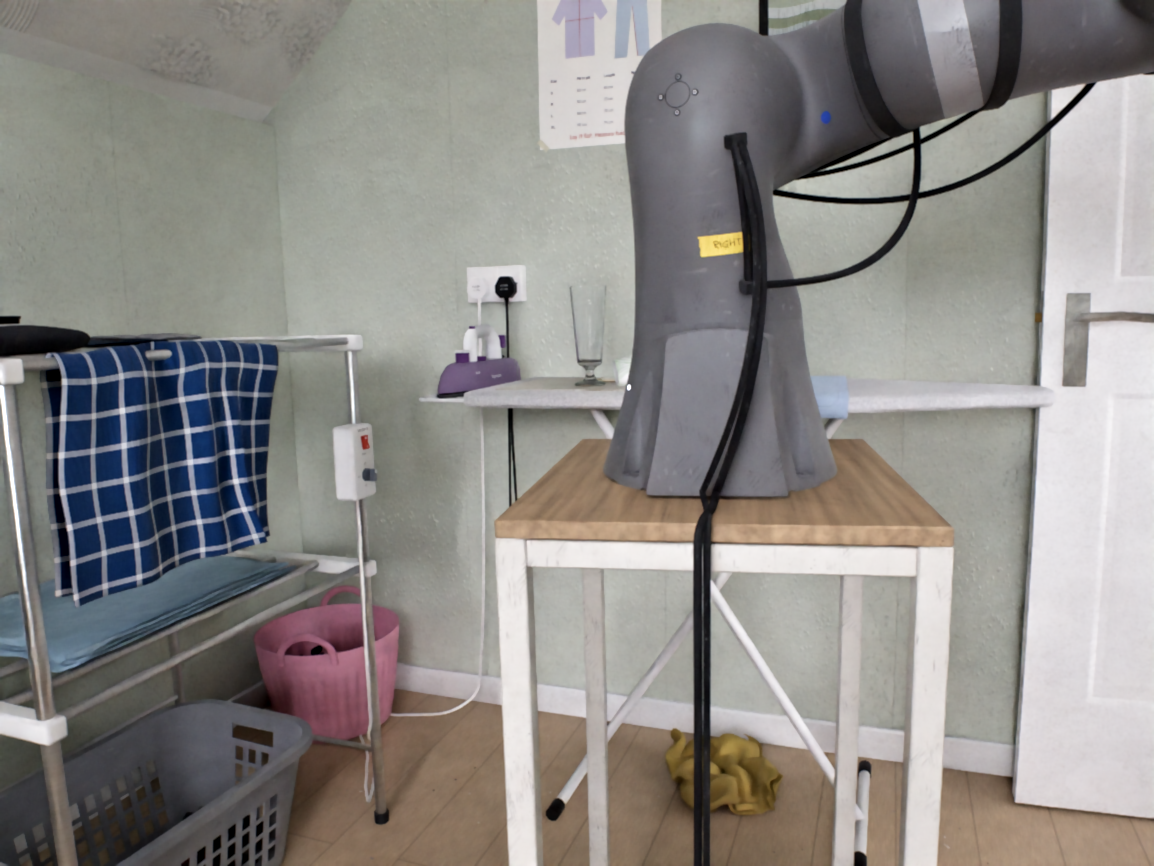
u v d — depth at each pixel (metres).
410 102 2.104
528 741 0.735
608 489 0.820
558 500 0.778
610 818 1.726
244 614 2.194
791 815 1.716
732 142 0.731
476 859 1.603
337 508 2.353
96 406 1.060
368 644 1.670
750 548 0.678
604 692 1.171
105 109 1.755
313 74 2.188
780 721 1.982
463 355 1.795
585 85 1.944
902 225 0.791
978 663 1.826
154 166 1.882
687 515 0.709
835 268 1.815
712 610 2.018
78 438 1.034
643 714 2.101
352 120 2.167
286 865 1.593
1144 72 0.724
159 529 1.161
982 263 1.715
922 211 1.740
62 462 1.016
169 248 1.931
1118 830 1.615
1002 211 1.689
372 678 1.681
